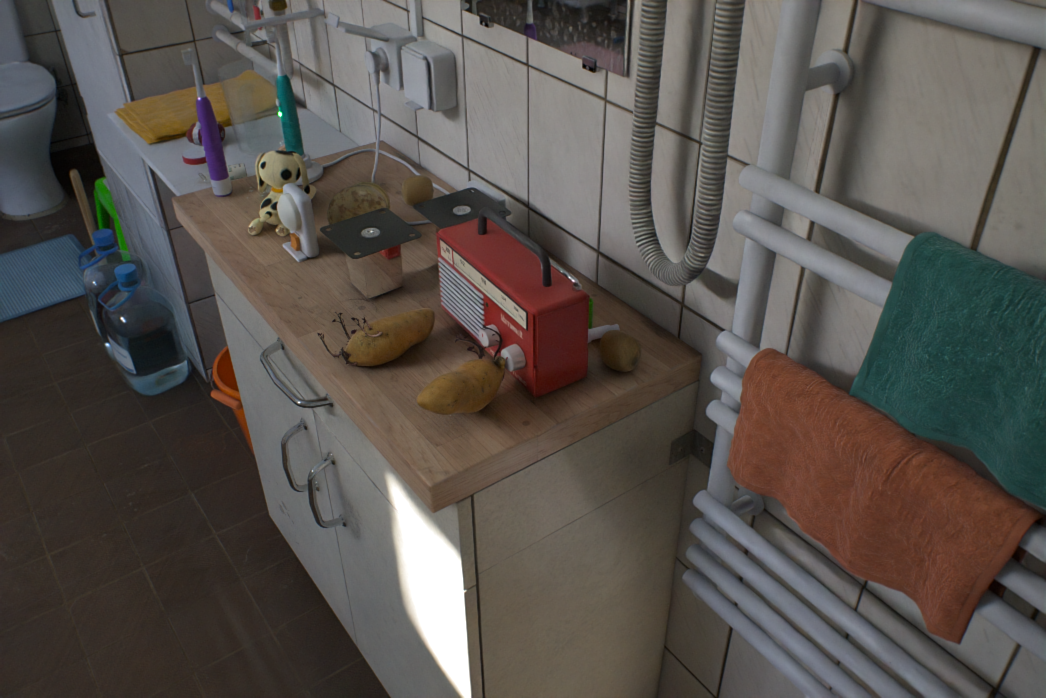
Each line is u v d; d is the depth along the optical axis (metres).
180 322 2.384
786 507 0.899
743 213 0.825
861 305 0.864
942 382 0.688
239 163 1.583
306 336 1.119
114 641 1.731
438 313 1.157
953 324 0.664
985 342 0.650
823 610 0.917
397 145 1.578
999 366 0.652
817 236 0.878
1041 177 0.681
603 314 1.151
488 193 1.260
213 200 1.425
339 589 1.568
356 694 1.632
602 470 1.072
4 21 3.137
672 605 1.353
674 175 1.017
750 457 0.906
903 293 0.697
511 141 1.271
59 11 2.224
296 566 1.874
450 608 1.087
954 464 0.735
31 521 1.986
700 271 0.938
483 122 1.314
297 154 1.355
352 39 1.578
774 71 0.754
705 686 1.359
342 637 1.731
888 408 0.745
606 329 1.096
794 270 0.918
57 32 3.410
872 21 0.751
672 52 0.952
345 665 1.682
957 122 0.720
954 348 0.669
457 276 1.075
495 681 1.160
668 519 1.224
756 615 1.017
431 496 0.913
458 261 1.062
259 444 1.704
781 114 0.766
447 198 1.233
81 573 1.867
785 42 0.734
